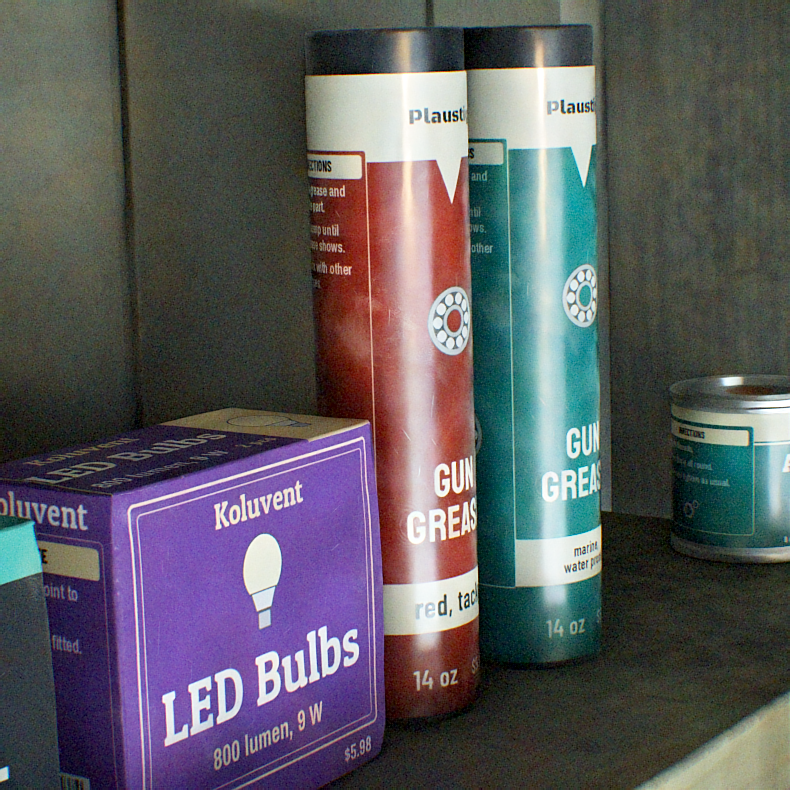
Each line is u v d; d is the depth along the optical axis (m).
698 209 1.013
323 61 0.664
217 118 0.795
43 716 0.533
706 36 0.996
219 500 0.582
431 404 0.676
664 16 1.008
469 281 0.687
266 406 0.833
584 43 0.723
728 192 1.002
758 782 0.695
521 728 0.685
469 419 0.691
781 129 0.980
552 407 0.733
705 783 0.661
